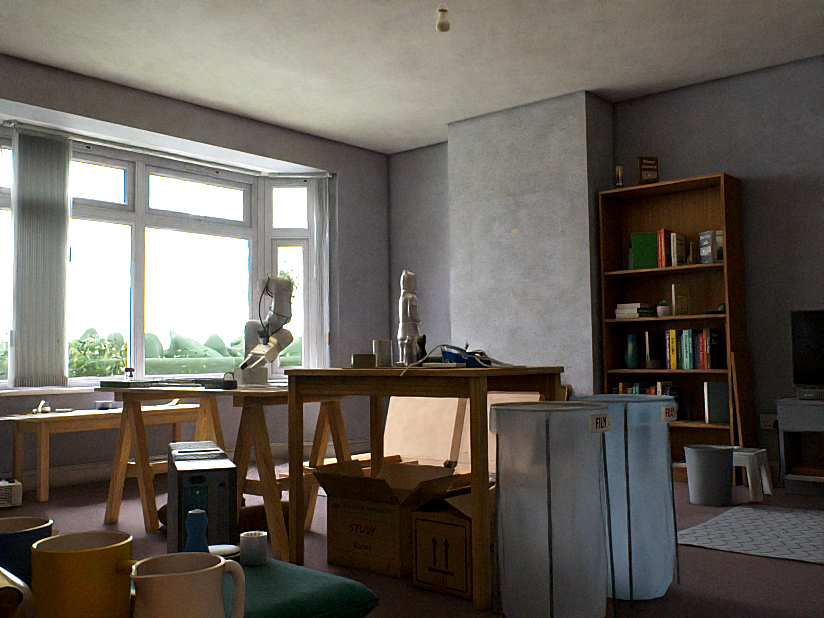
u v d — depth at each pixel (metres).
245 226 6.409
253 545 1.417
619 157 5.540
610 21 4.207
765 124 4.930
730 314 4.756
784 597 2.561
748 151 4.989
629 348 5.214
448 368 2.707
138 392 3.623
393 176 6.869
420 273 6.638
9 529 0.837
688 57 4.739
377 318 6.712
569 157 5.349
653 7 4.046
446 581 2.623
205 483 2.177
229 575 1.364
